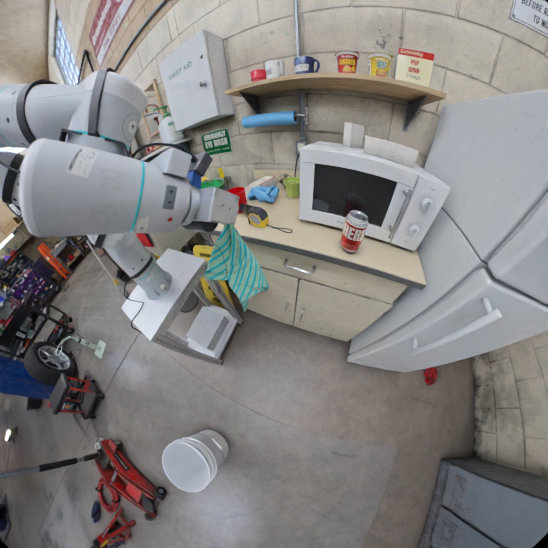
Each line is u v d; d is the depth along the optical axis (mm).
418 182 253
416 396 604
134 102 84
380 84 210
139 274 434
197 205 209
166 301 524
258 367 992
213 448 468
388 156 303
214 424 694
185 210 181
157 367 959
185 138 737
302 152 353
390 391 703
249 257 421
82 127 54
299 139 623
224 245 352
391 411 600
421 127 300
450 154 212
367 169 309
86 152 54
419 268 366
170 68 295
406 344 423
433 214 280
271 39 226
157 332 446
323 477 387
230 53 299
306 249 461
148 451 448
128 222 122
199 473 353
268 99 489
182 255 690
